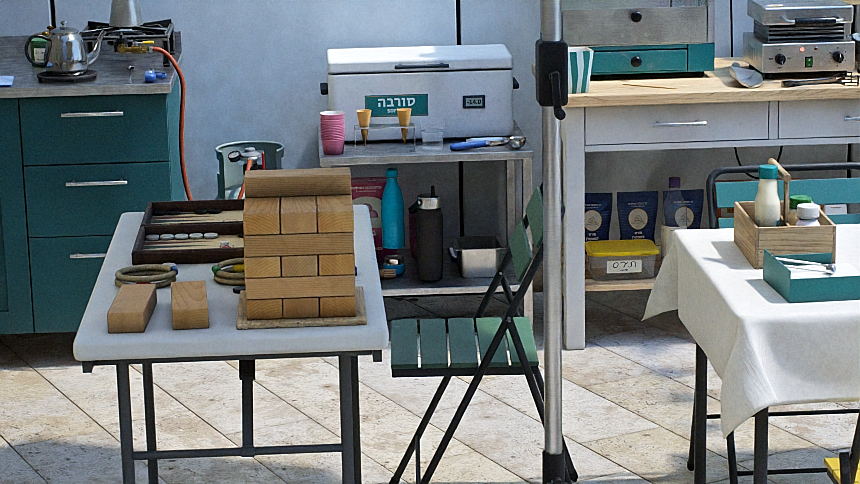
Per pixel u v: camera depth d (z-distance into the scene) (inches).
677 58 245.84
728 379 152.60
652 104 236.91
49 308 240.25
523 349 179.25
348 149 248.03
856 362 153.24
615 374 235.22
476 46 257.96
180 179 254.80
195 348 150.80
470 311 262.67
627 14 244.11
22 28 258.52
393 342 187.76
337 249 151.68
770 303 156.01
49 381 237.06
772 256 159.89
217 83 261.79
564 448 199.80
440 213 249.67
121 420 154.41
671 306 179.59
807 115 239.94
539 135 266.14
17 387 234.93
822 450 208.68
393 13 261.10
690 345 245.90
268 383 234.51
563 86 159.41
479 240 257.17
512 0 261.69
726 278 162.93
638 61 244.34
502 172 267.00
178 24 259.67
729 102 238.96
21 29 258.54
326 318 152.77
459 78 250.05
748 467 204.23
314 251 151.60
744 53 253.06
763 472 156.79
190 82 261.53
